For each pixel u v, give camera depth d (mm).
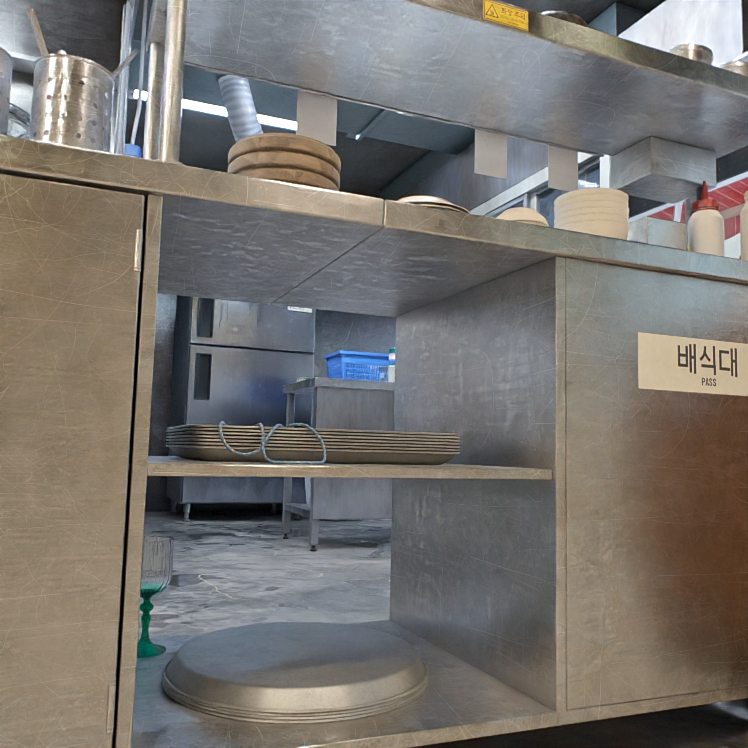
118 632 823
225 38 1164
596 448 1113
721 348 1232
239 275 1297
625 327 1156
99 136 915
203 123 4810
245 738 923
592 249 1128
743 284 1267
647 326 1173
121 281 855
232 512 5599
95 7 3052
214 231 1034
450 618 1342
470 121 1435
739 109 1358
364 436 1122
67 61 895
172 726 956
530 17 1137
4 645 777
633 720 1408
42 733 784
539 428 1126
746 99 1319
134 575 842
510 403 1204
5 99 892
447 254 1124
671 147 1495
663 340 1184
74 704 798
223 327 4942
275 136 1029
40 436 808
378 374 4134
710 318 1229
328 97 1344
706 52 1339
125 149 3077
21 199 821
